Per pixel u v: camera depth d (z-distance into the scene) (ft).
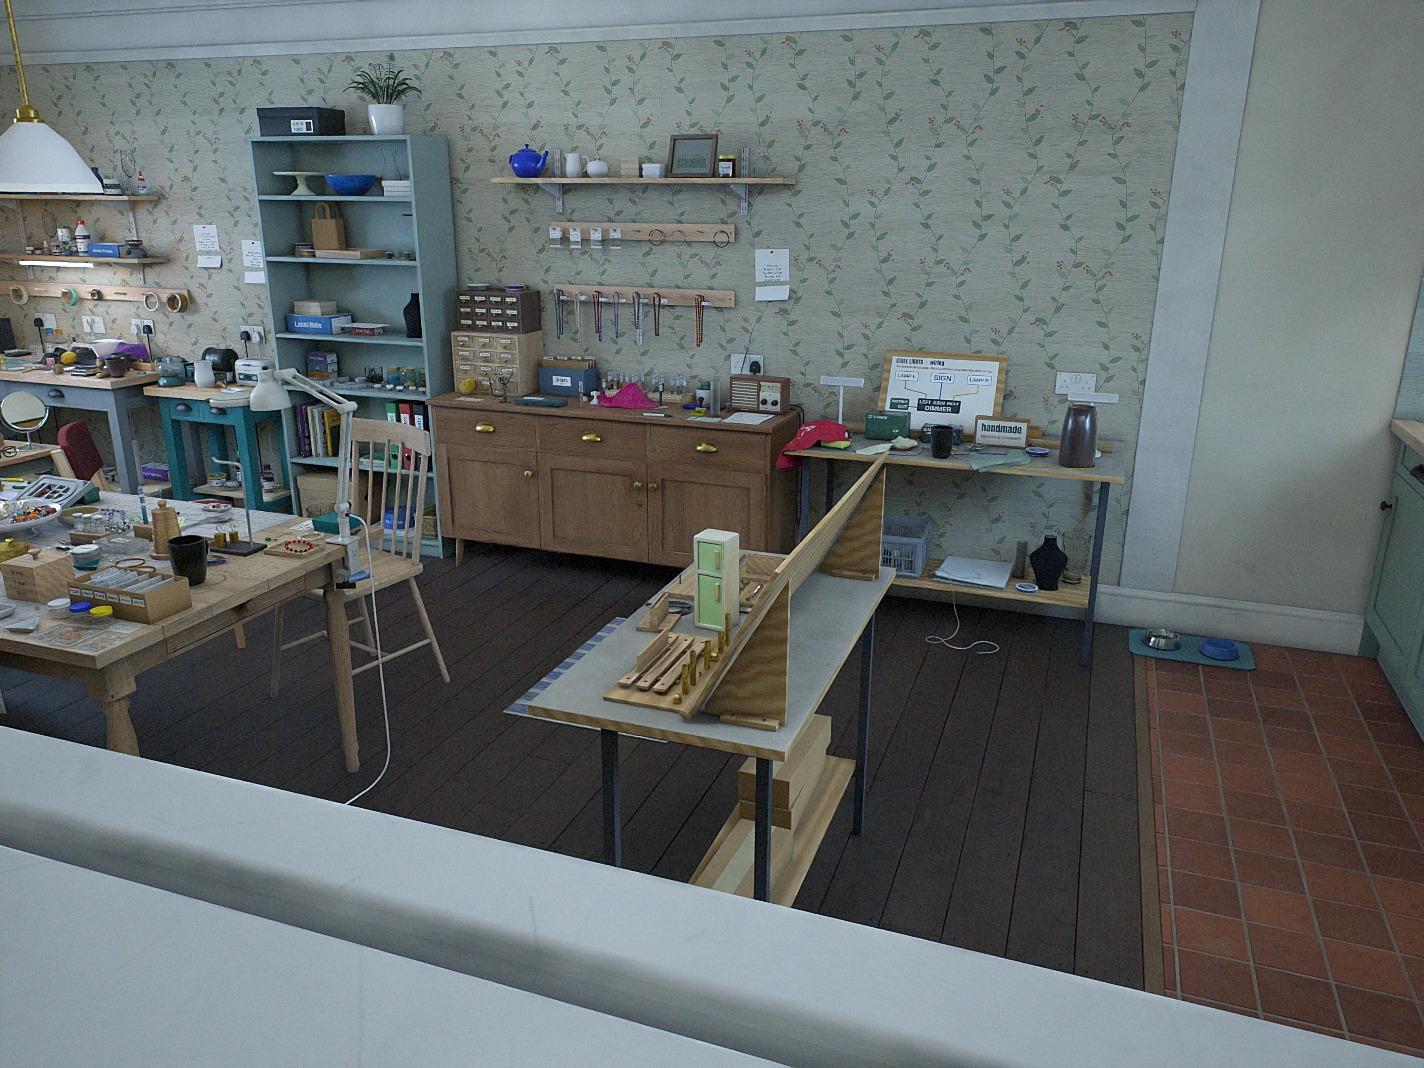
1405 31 11.408
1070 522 14.071
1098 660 13.087
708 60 13.989
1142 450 13.489
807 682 6.750
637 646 7.276
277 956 0.292
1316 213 12.144
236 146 16.901
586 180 14.354
